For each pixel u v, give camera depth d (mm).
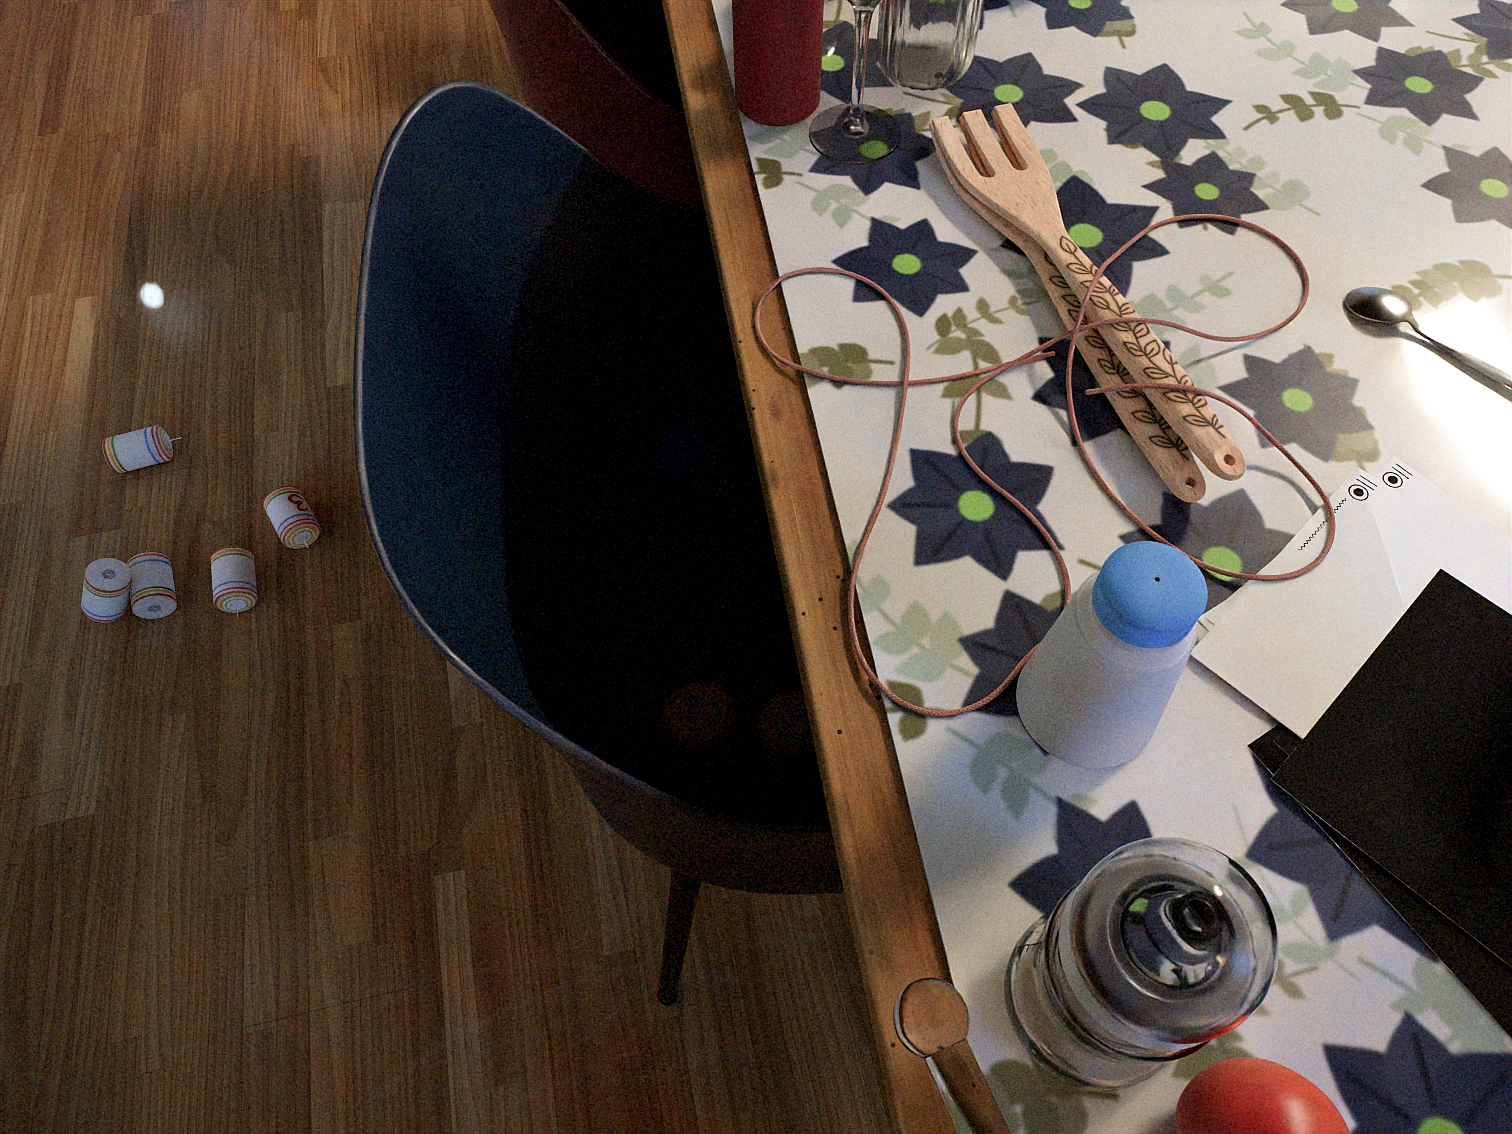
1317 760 471
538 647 721
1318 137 690
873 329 609
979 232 648
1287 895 445
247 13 2073
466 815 1251
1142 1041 332
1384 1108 404
